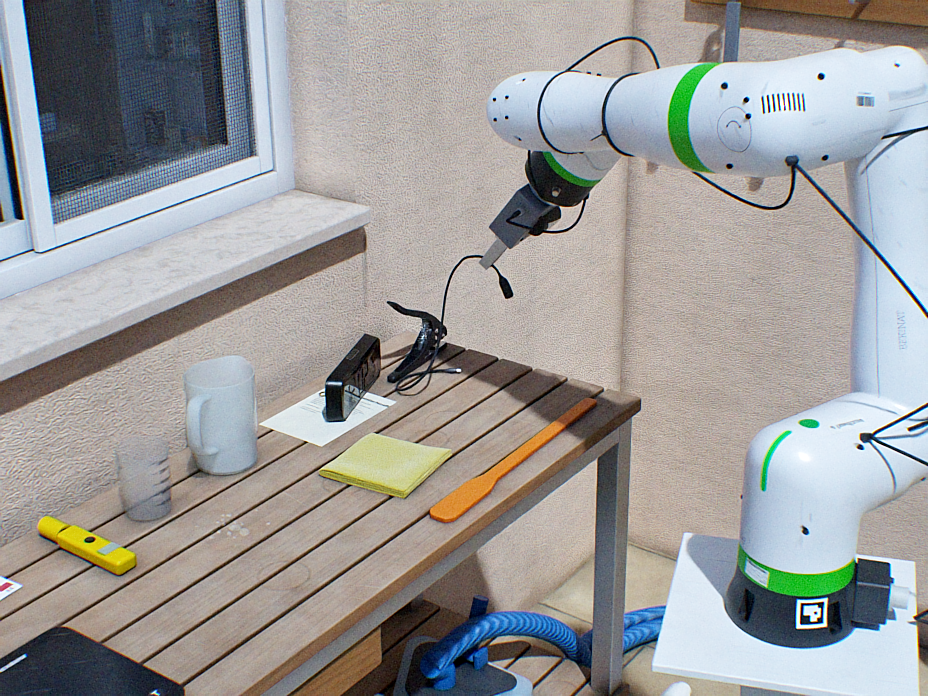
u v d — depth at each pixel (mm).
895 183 1605
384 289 2446
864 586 1638
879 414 1635
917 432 1651
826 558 1603
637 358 3216
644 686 2910
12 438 1858
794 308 2934
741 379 3070
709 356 3099
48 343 1826
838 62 1529
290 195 2364
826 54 1545
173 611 1704
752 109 1479
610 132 1689
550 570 3202
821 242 2847
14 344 1817
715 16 2816
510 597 3077
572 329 3025
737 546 1840
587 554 3338
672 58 2904
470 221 2613
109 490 1972
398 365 2337
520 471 2006
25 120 1927
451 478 1990
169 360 2060
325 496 1949
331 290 2328
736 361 3062
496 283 2735
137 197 2130
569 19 2728
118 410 2001
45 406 1891
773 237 2907
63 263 2030
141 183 2133
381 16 2269
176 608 1709
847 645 1643
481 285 2693
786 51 2752
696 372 3134
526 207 2037
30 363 1809
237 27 2219
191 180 2207
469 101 2522
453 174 2534
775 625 1640
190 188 2209
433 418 2160
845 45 2679
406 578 1781
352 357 2189
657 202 3043
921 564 2964
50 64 1948
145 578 1770
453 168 2529
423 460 2011
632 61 2961
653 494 3323
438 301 2588
